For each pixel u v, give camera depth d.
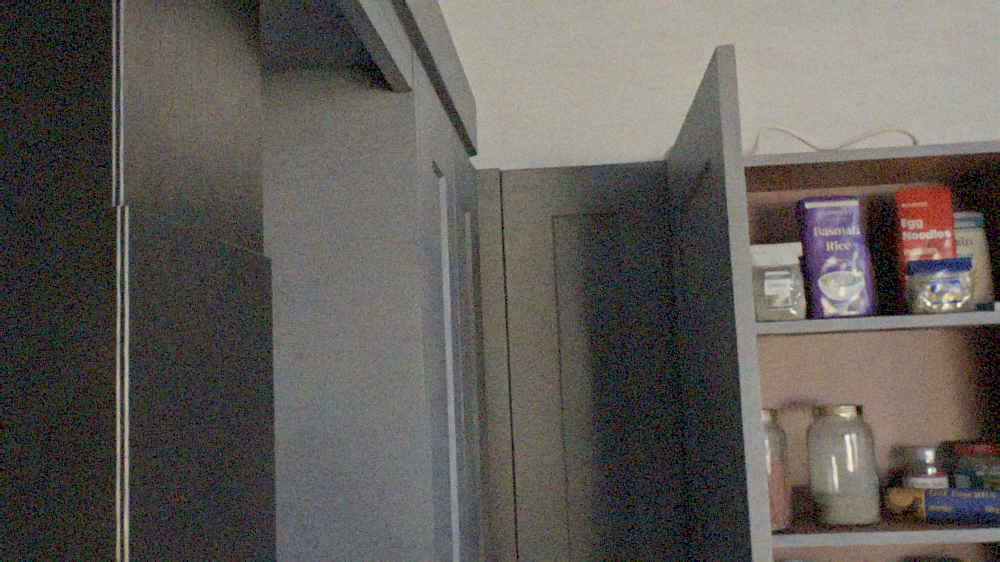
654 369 1.625
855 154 1.656
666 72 1.995
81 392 0.498
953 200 1.894
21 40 0.528
